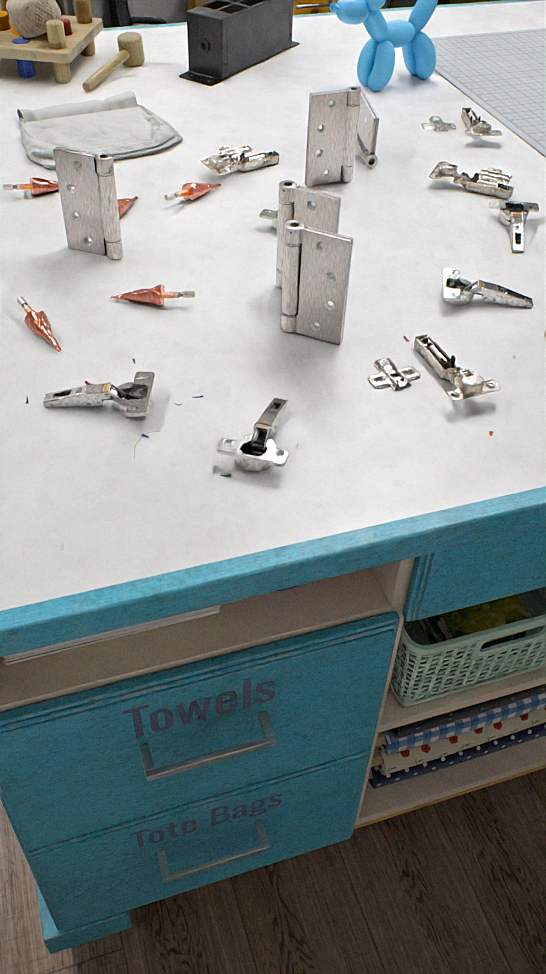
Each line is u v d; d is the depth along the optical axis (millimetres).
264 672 862
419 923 1319
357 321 889
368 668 924
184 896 1336
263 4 1357
